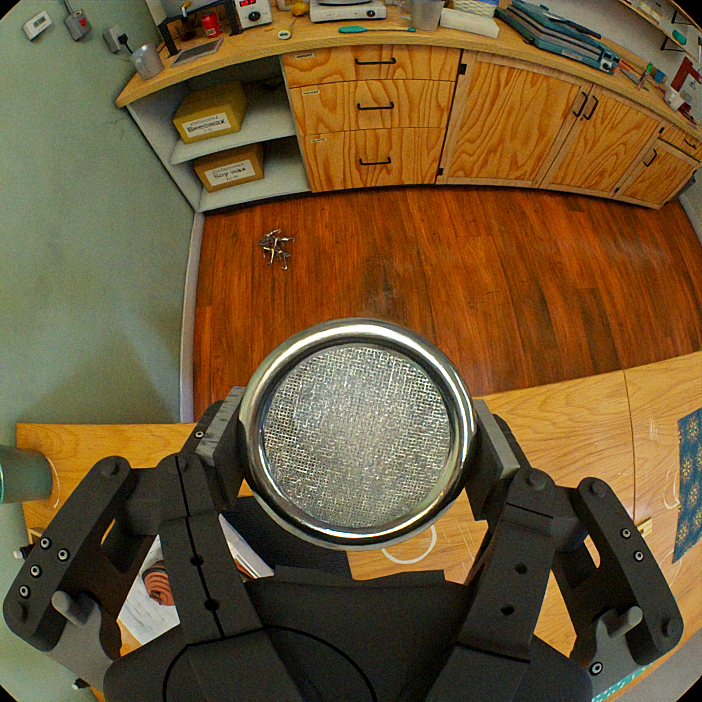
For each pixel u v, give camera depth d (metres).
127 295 0.938
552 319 1.341
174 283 1.275
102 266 0.800
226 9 0.612
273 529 0.371
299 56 0.742
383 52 0.746
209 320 1.426
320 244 1.487
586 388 0.393
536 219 1.477
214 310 1.437
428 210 1.508
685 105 0.611
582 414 0.384
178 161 1.134
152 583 0.294
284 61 0.754
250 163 1.353
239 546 0.274
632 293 1.349
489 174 1.348
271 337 1.389
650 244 1.423
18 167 0.386
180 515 0.057
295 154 1.505
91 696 0.238
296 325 1.396
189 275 1.398
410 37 0.665
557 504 0.068
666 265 1.382
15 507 0.368
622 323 1.313
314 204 1.549
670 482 0.337
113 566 0.052
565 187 1.371
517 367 1.299
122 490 0.061
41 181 0.484
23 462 0.336
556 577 0.063
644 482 0.346
